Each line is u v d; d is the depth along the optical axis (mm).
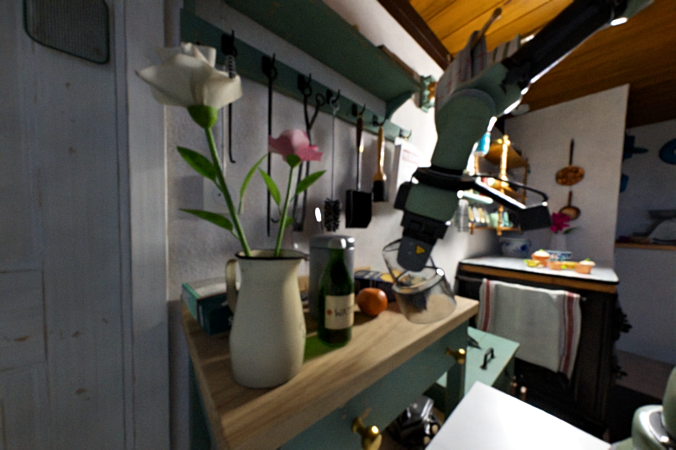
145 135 408
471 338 904
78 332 399
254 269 245
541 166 1787
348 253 409
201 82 172
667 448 151
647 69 1322
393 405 345
